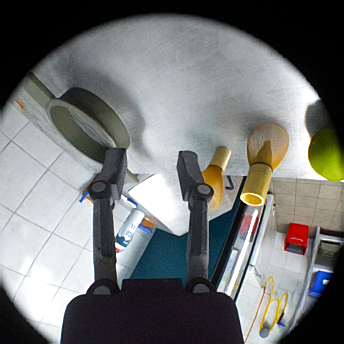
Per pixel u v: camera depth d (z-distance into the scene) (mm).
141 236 1214
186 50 176
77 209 861
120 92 286
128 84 262
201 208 81
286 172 259
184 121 279
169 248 1120
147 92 260
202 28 145
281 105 178
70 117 438
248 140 226
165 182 689
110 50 216
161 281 52
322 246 1547
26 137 649
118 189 93
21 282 681
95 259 62
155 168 477
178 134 313
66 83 326
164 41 177
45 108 345
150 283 51
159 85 239
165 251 1124
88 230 918
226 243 929
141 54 205
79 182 853
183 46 174
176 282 52
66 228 829
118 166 97
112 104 325
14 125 604
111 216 81
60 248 814
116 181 89
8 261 635
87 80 293
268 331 1541
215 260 904
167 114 283
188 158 106
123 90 279
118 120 351
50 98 300
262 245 1453
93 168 779
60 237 810
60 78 318
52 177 755
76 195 849
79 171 846
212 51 165
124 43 198
